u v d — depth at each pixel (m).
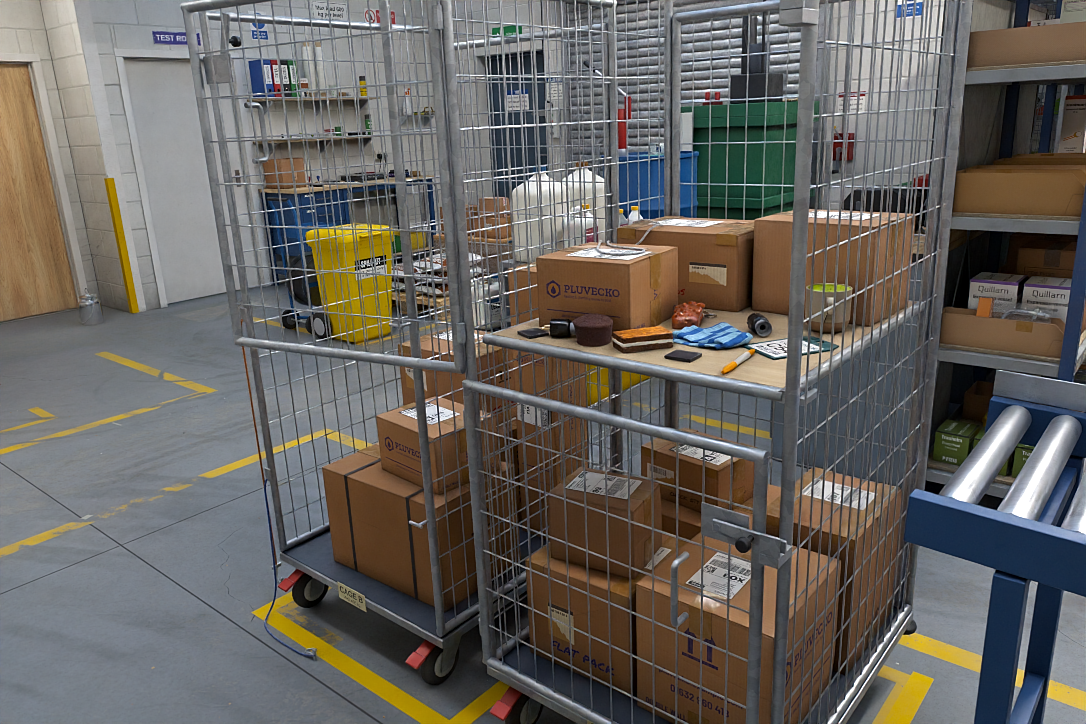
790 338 1.191
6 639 2.369
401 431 2.122
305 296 5.671
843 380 3.060
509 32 7.945
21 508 3.211
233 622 2.401
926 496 1.158
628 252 1.658
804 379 1.307
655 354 1.473
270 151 7.274
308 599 2.430
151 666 2.219
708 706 1.594
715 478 1.938
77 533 2.987
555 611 1.825
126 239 6.533
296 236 5.579
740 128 5.231
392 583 2.201
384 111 8.293
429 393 2.523
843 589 1.736
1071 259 2.763
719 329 1.587
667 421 2.337
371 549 2.223
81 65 6.158
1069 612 2.273
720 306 1.769
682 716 1.647
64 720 2.027
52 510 3.182
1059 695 1.959
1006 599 1.104
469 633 2.300
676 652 1.464
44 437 3.968
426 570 2.090
